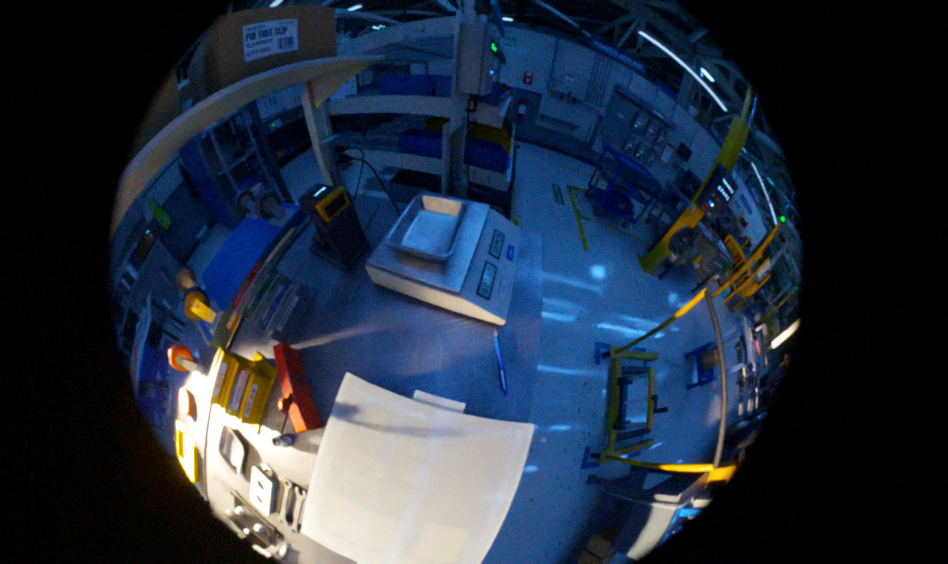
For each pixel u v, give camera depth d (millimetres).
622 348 979
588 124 2838
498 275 415
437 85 611
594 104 2440
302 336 345
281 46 76
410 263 375
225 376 171
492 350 370
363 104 695
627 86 1767
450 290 349
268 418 211
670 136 1963
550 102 2792
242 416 155
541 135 3455
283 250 484
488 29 256
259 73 80
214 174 834
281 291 316
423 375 333
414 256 376
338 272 453
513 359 359
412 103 677
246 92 89
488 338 384
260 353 296
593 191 2166
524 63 2296
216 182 912
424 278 358
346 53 457
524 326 402
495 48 367
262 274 297
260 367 273
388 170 1556
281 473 136
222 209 1273
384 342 365
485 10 228
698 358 831
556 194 2427
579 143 3270
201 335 251
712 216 753
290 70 112
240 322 331
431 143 849
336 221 361
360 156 955
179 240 1036
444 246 404
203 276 332
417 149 889
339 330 368
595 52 1529
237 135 977
